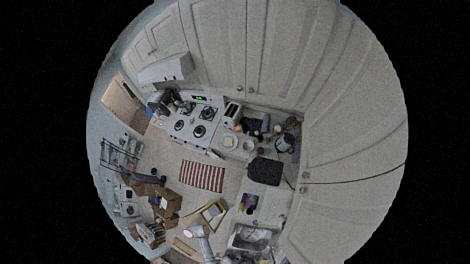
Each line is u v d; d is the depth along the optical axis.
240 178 1.767
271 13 0.173
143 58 0.354
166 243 0.755
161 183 1.517
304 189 0.373
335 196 0.179
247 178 0.947
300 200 0.367
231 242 0.619
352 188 0.129
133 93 1.448
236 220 0.755
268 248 0.565
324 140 0.341
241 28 0.263
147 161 1.756
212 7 0.151
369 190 0.067
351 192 0.126
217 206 1.346
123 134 1.219
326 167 0.281
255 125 1.182
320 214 0.199
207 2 0.118
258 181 0.636
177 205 1.310
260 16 0.195
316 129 0.426
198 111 1.268
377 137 0.087
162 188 1.356
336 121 0.278
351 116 0.196
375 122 0.094
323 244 0.090
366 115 0.129
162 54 0.375
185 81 1.054
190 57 0.424
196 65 0.487
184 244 0.911
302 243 0.170
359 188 0.104
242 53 0.386
